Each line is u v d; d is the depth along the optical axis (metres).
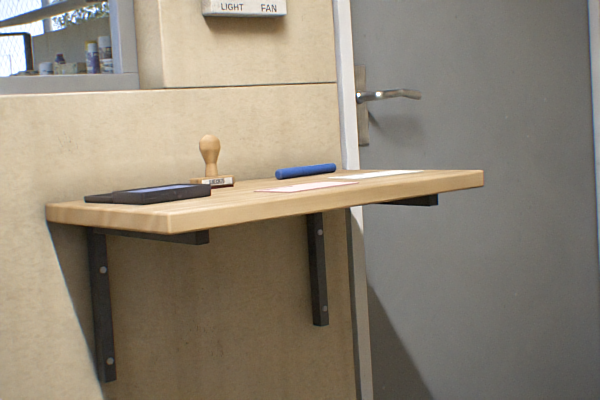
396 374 1.841
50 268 1.280
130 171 1.359
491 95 2.023
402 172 1.400
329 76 1.607
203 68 1.439
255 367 1.510
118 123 1.345
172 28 1.402
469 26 1.973
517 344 2.090
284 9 1.502
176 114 1.408
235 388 1.484
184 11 1.416
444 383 1.933
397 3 1.832
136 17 1.442
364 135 1.771
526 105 2.103
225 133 1.467
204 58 1.440
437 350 1.918
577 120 2.233
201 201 1.140
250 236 1.501
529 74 2.109
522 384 2.104
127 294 1.357
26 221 1.257
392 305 1.831
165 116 1.396
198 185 1.198
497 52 2.034
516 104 2.080
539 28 2.132
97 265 1.299
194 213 1.040
